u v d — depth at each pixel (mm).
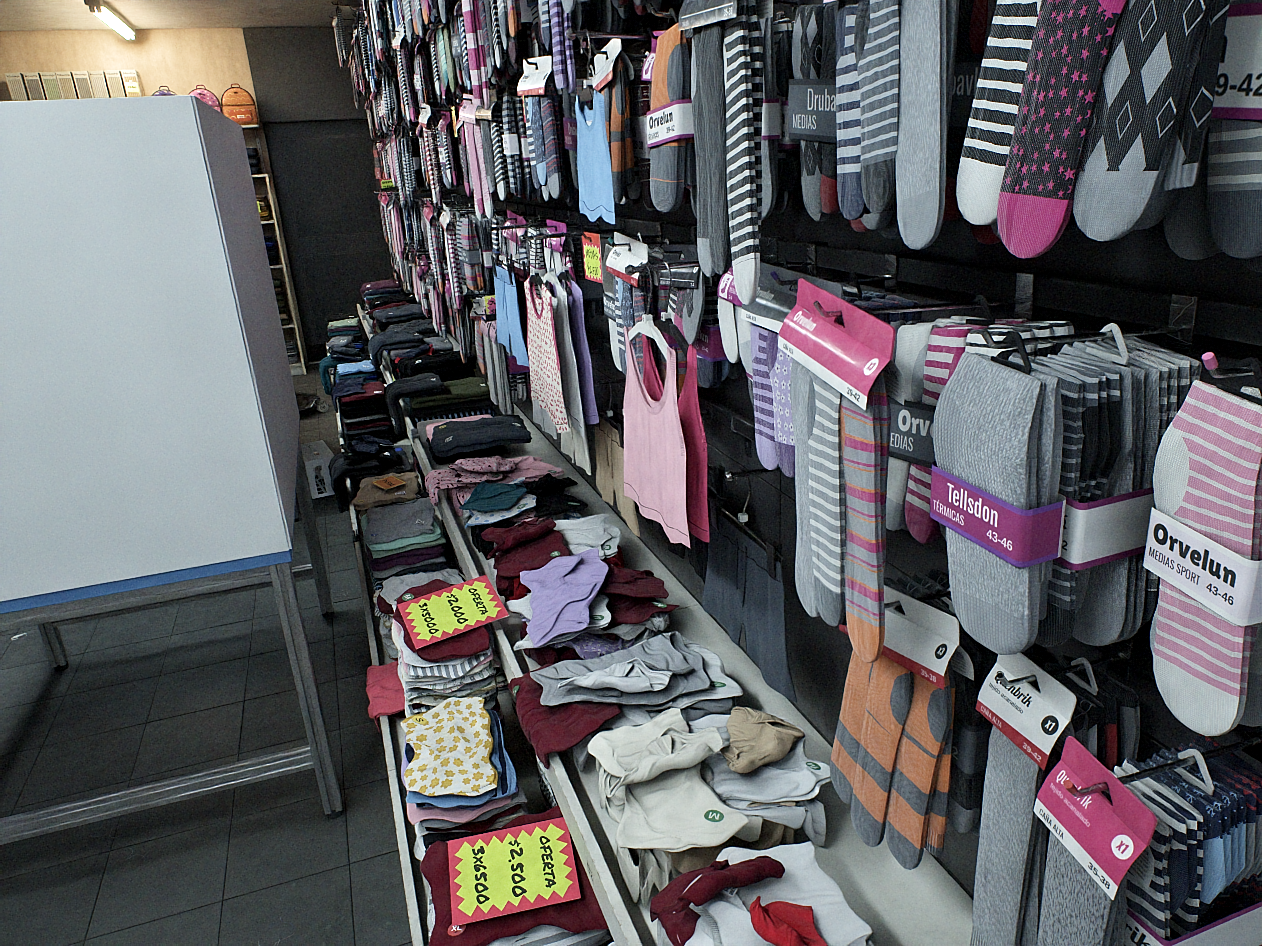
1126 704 849
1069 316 900
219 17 6372
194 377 1864
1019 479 686
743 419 1614
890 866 1303
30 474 1822
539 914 1408
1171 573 656
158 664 3152
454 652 1829
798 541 999
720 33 932
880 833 1084
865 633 868
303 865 2196
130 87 6508
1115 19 568
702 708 1579
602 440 2142
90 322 1767
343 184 7583
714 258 1038
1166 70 548
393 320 5197
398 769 2015
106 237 1728
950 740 954
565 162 2163
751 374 1346
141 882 2174
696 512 1379
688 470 1374
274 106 7102
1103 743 842
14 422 1782
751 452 1671
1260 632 647
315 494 4645
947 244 1055
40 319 1737
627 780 1301
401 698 2189
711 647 1904
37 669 3168
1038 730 827
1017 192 663
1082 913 719
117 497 1892
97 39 6585
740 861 1156
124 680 3063
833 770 1175
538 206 2774
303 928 2013
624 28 1734
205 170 1746
